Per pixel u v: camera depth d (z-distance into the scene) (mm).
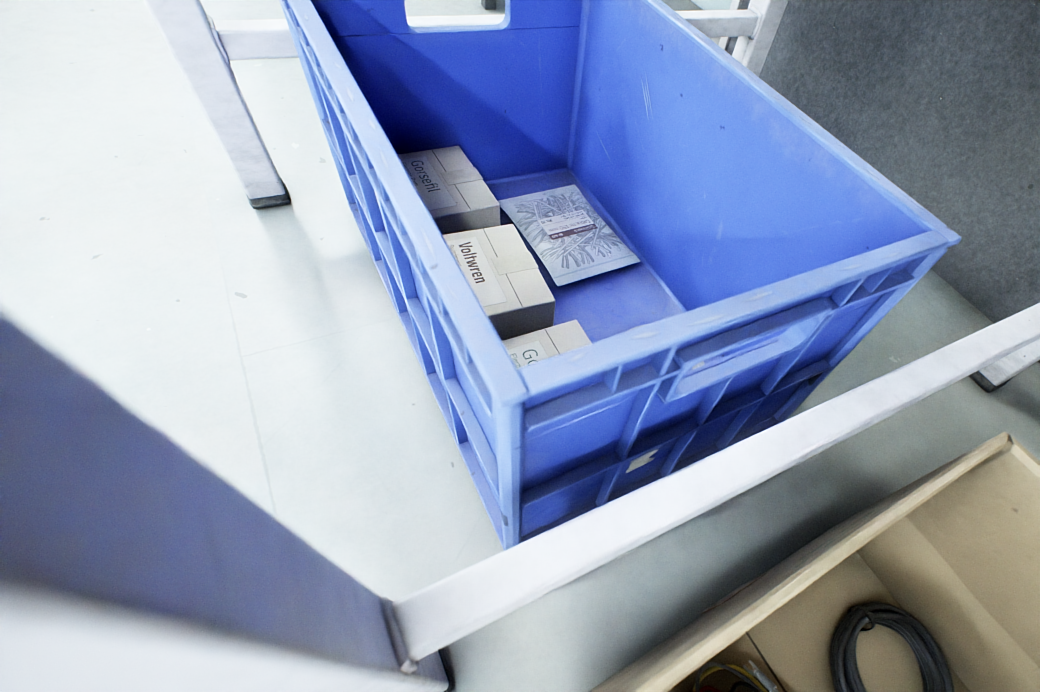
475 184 519
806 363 397
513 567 224
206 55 442
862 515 328
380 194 284
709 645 204
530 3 496
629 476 407
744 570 422
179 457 83
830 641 395
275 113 674
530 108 585
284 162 621
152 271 496
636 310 553
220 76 458
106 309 464
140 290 481
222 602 79
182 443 406
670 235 538
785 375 395
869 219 336
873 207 331
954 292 696
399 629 203
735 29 685
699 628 282
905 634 398
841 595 418
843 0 699
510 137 603
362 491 408
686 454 445
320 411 441
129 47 706
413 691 245
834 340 383
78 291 470
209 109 474
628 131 538
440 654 340
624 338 212
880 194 324
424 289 252
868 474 499
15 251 483
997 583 335
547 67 556
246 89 694
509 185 643
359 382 464
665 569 412
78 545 53
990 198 625
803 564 250
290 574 114
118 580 57
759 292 243
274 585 102
